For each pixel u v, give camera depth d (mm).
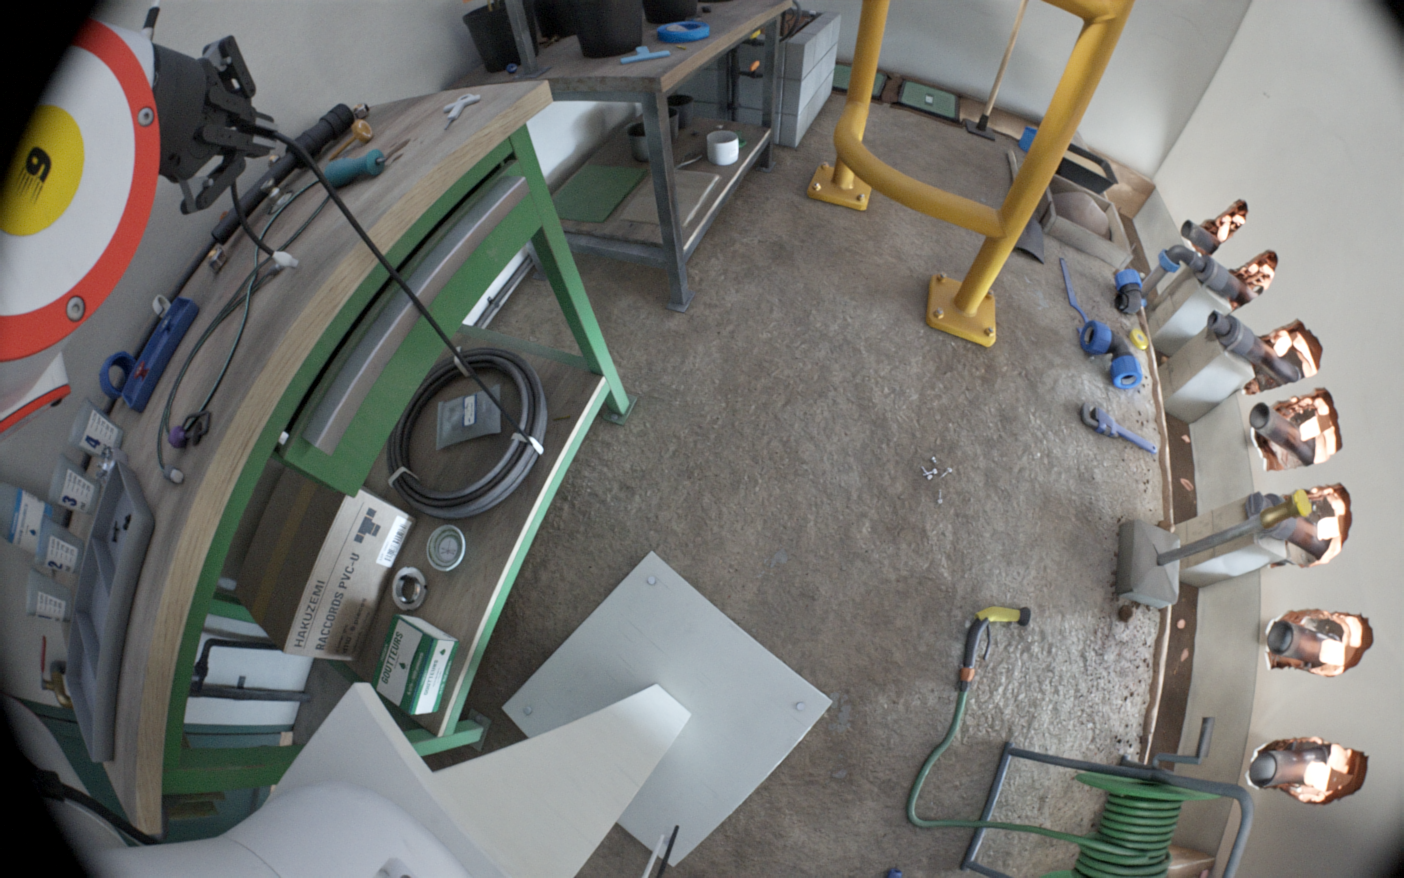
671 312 1325
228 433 229
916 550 1037
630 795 345
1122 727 812
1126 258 1456
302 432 320
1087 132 2023
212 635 524
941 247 1482
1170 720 1040
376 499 715
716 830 770
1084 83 578
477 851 121
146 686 129
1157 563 927
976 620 942
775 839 761
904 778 814
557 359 1037
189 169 105
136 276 270
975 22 1751
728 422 1174
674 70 689
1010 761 811
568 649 922
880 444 1152
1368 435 539
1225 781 702
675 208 1024
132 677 123
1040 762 802
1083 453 1146
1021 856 695
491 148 416
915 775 816
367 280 360
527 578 998
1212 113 1272
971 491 1099
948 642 944
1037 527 1056
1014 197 911
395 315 376
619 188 1286
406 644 654
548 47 810
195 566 202
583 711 866
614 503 1081
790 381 1226
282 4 271
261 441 284
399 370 431
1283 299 979
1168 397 1523
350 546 664
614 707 554
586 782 312
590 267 1412
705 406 1192
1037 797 762
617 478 1108
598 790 313
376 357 362
